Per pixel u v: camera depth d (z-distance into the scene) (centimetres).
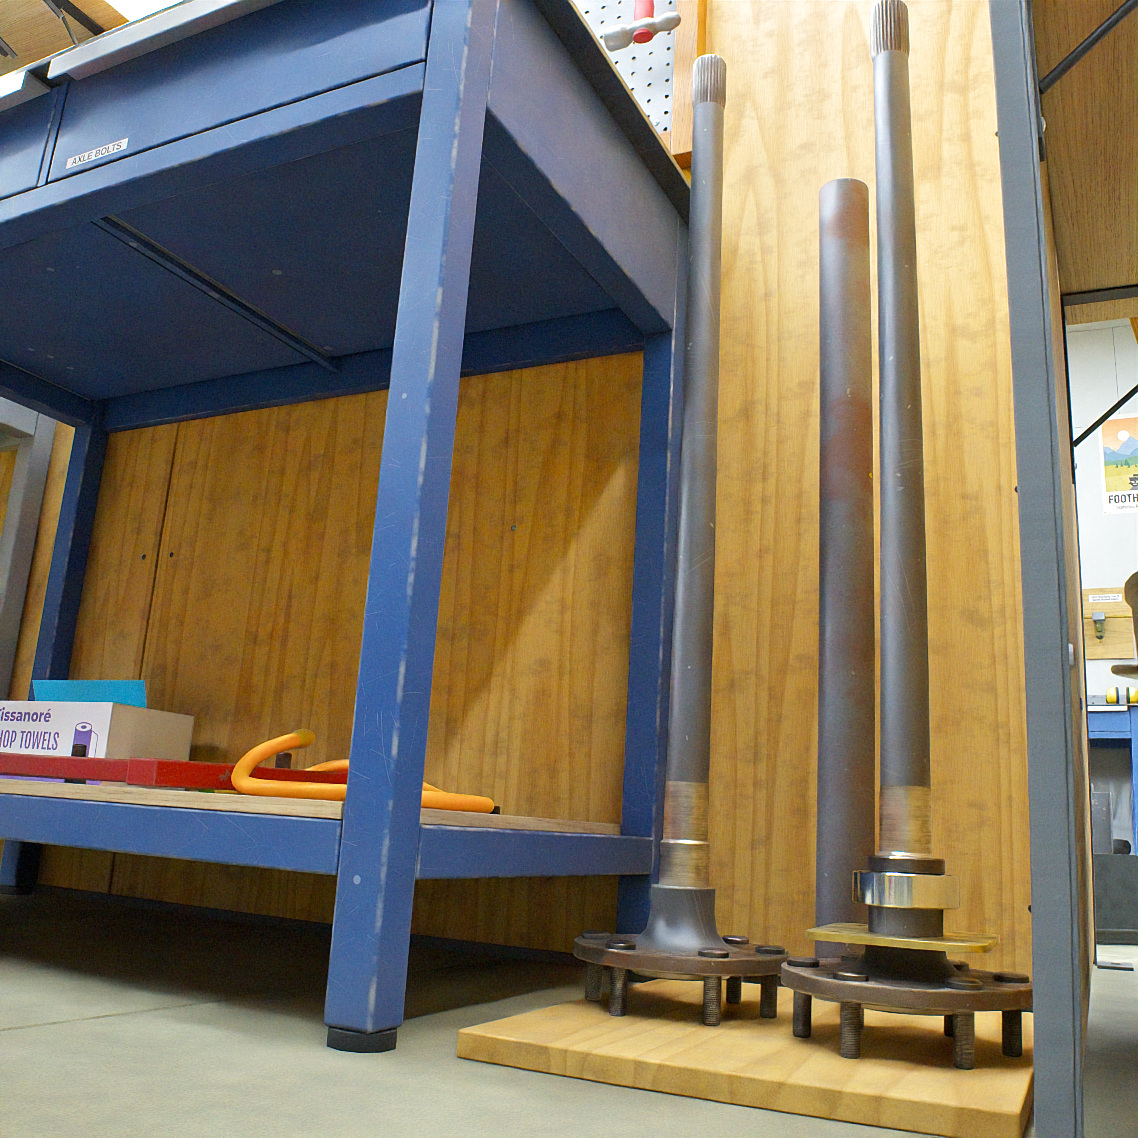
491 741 131.0
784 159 132.5
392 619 75.7
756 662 118.7
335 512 150.8
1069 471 119.8
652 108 140.6
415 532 76.8
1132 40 90.5
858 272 107.3
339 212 112.8
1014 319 57.7
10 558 173.0
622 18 146.7
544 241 116.3
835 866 93.9
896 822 74.3
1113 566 593.3
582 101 106.7
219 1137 48.5
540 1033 70.1
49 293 134.3
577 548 132.2
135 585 165.3
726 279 132.1
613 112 113.3
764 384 126.4
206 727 151.8
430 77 87.3
